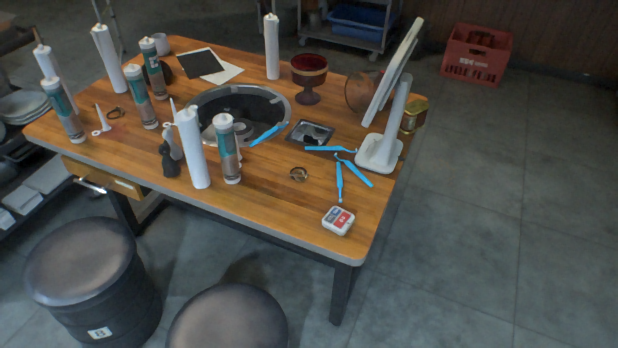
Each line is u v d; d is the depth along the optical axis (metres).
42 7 3.772
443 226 1.951
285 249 1.831
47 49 1.198
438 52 3.277
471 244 1.876
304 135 1.320
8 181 1.825
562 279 1.748
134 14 3.687
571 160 2.333
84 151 1.218
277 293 1.670
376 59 3.071
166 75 1.482
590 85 2.965
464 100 2.767
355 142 1.281
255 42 3.323
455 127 2.538
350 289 1.634
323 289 1.688
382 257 1.812
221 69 1.590
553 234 1.930
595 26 2.715
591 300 1.676
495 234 1.922
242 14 3.735
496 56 2.746
